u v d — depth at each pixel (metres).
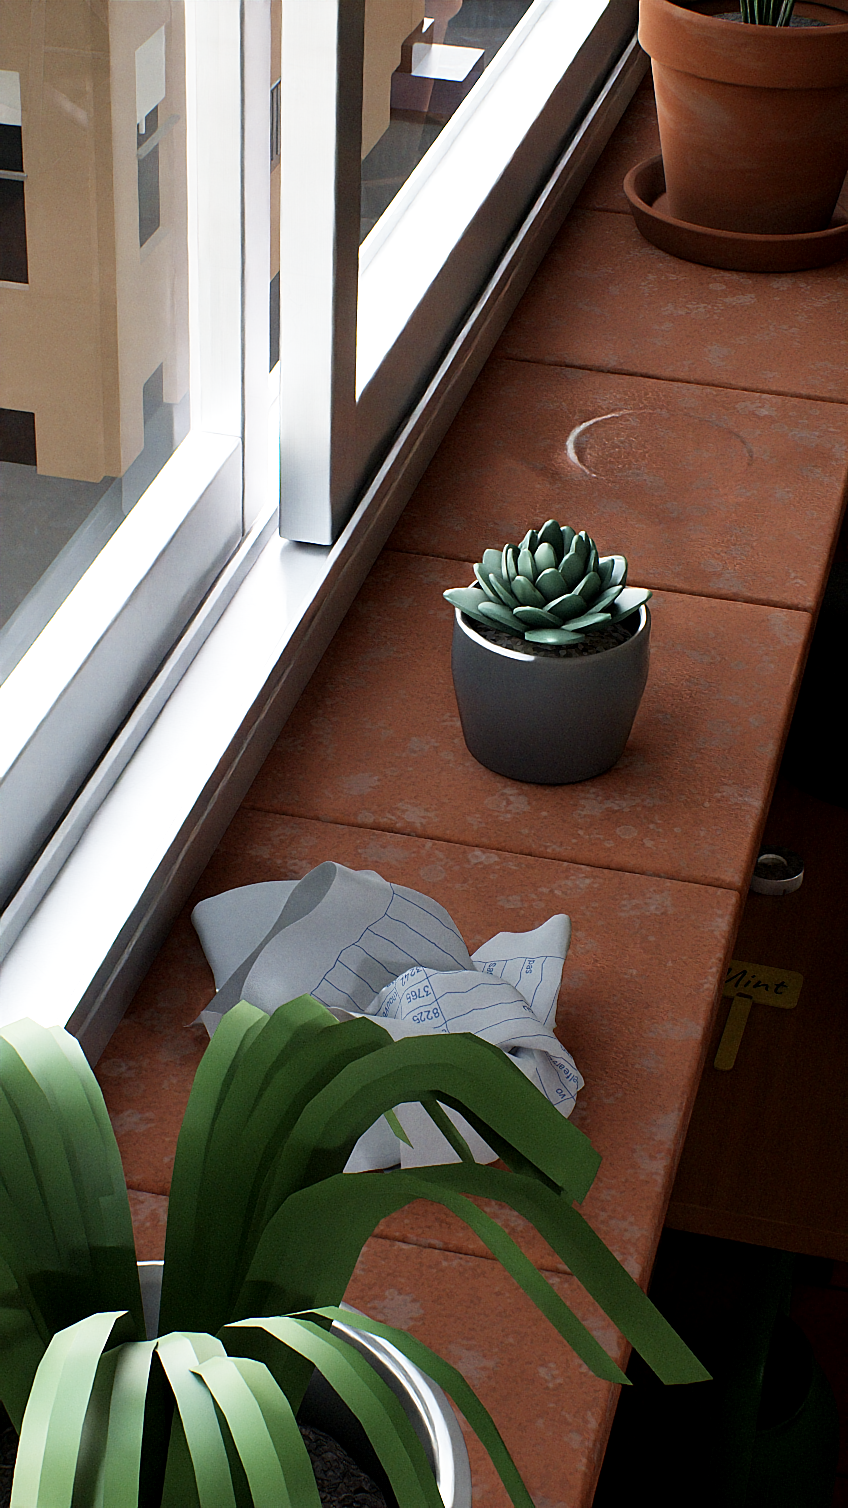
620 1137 0.816
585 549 0.951
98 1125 0.526
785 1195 1.485
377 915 0.818
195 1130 0.530
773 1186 1.490
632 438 1.215
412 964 0.827
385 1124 0.794
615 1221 0.785
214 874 0.923
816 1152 1.515
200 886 0.917
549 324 1.317
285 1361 0.517
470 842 0.947
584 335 1.308
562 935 0.846
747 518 1.154
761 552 1.129
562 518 1.149
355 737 0.998
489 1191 0.498
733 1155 1.511
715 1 1.417
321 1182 0.483
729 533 1.142
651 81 1.622
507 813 0.960
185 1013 0.859
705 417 1.236
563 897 0.918
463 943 0.832
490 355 1.288
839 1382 2.141
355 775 0.977
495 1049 0.532
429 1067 0.511
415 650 1.053
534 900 0.916
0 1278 0.477
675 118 1.366
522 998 0.807
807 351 1.301
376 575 1.102
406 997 0.798
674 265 1.385
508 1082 0.525
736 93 1.332
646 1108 0.827
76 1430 0.442
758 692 1.035
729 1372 1.797
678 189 1.393
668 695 1.031
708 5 1.415
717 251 1.372
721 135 1.351
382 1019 0.773
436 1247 0.777
